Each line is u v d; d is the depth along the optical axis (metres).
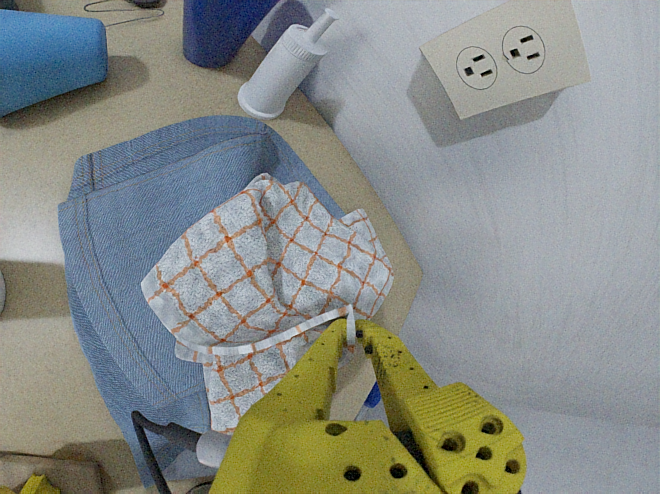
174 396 0.108
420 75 0.150
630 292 0.117
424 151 0.212
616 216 0.101
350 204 0.255
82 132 0.079
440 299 0.405
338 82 0.196
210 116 0.151
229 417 0.109
